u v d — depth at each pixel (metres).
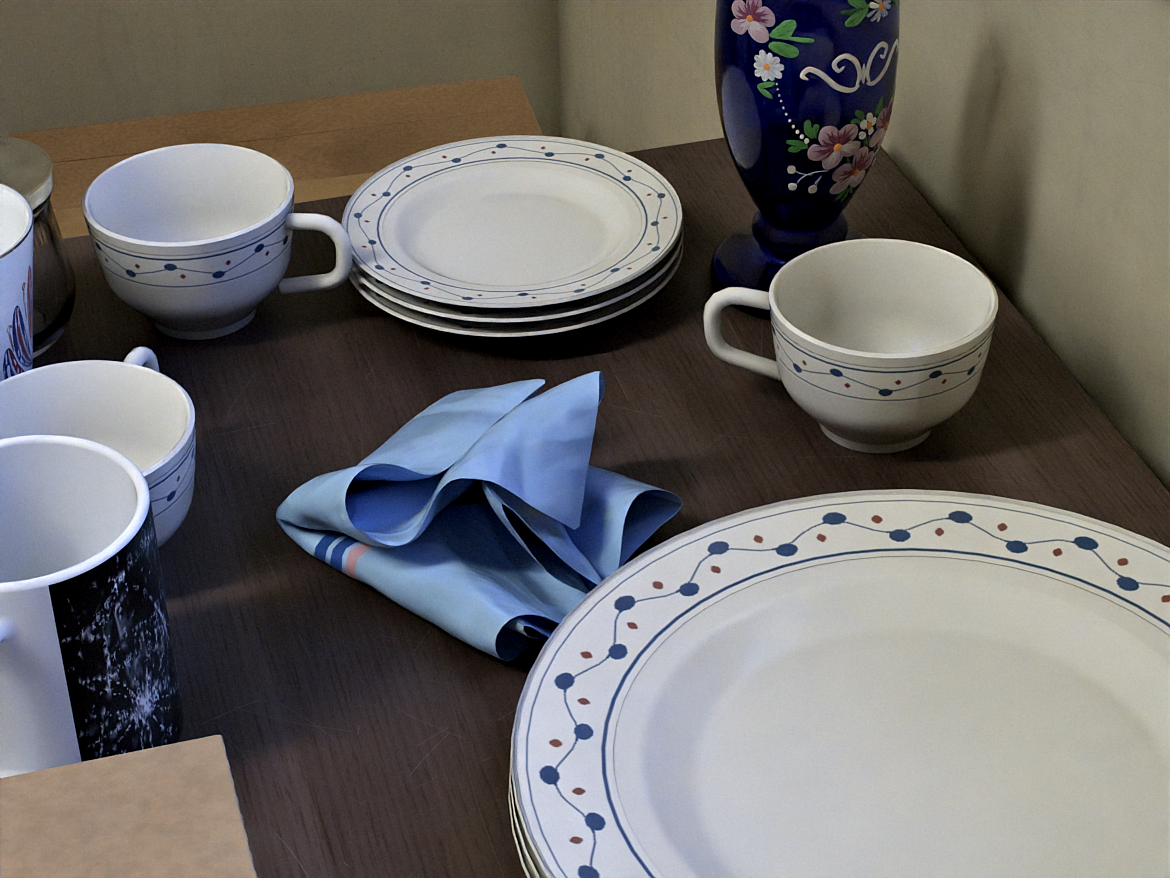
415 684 0.827
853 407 0.904
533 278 1.009
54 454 0.789
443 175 1.070
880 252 0.956
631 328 1.014
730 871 0.722
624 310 0.993
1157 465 0.965
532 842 0.711
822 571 0.825
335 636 0.850
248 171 1.032
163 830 0.435
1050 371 0.981
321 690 0.826
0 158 0.983
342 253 0.993
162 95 1.770
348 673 0.833
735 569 0.823
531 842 0.711
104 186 1.013
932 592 0.821
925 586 0.822
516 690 0.824
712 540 0.833
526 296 0.980
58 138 1.644
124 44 1.740
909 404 0.901
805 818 0.740
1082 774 0.754
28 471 0.793
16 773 0.764
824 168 0.975
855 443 0.934
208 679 0.832
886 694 0.787
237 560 0.887
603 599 0.807
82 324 1.025
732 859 0.726
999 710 0.779
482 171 1.074
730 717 0.779
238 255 0.975
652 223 1.028
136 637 0.760
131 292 0.986
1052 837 0.731
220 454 0.943
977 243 1.106
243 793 0.784
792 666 0.799
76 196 1.576
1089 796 0.745
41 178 0.968
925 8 1.117
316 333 1.016
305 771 0.792
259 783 0.788
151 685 0.776
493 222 1.048
